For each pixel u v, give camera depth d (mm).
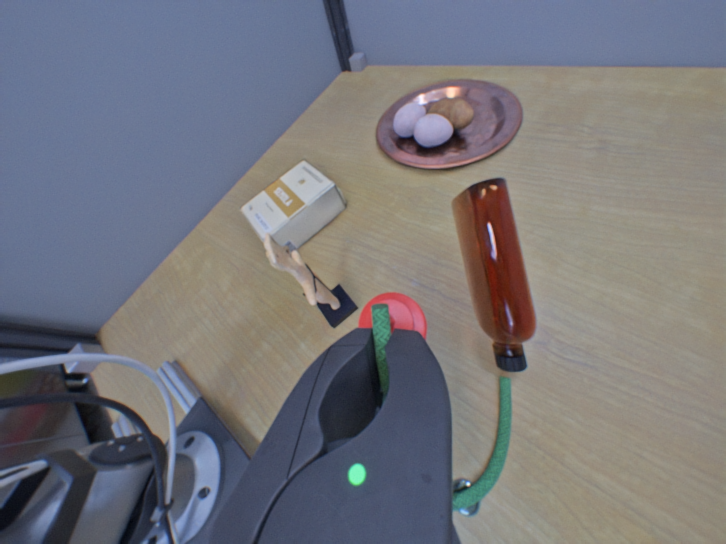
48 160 347
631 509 203
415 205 422
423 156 474
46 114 331
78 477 171
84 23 328
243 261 465
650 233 303
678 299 264
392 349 120
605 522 204
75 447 1012
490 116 480
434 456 69
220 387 353
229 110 524
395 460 70
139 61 385
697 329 248
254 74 538
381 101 611
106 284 459
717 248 277
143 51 385
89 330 464
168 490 218
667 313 260
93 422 1288
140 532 207
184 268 499
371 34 645
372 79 677
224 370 365
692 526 191
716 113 358
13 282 363
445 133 442
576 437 233
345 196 478
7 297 363
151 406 367
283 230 389
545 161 396
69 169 367
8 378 1102
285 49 575
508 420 244
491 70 554
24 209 346
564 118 429
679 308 260
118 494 190
